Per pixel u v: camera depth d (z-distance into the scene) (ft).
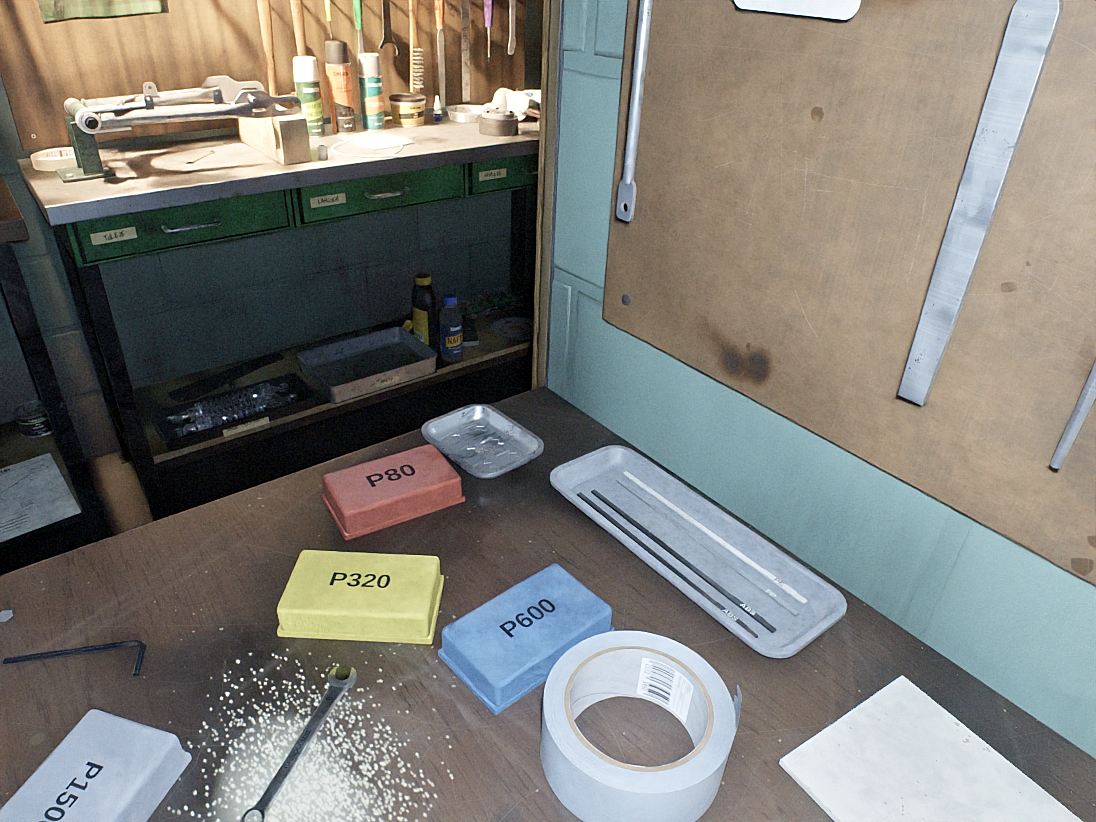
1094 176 1.170
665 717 1.555
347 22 6.677
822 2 1.294
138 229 5.163
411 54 7.030
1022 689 1.597
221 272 7.051
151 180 5.225
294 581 1.728
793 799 1.407
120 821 1.255
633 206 1.751
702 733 1.438
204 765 1.423
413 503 2.047
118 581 1.824
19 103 5.481
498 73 7.830
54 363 6.493
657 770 1.292
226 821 1.332
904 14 1.326
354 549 1.956
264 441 7.429
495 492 2.182
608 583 1.883
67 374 6.600
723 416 2.078
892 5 1.337
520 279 9.082
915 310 1.482
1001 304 1.346
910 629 1.794
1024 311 1.318
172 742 1.370
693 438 2.202
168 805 1.351
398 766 1.440
